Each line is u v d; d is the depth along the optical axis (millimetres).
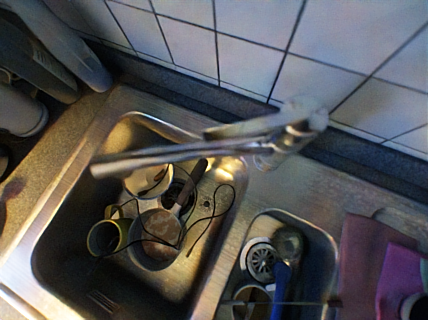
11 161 406
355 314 281
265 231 427
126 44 378
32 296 329
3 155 396
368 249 301
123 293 398
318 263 342
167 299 435
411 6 145
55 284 343
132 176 503
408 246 301
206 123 390
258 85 310
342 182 334
